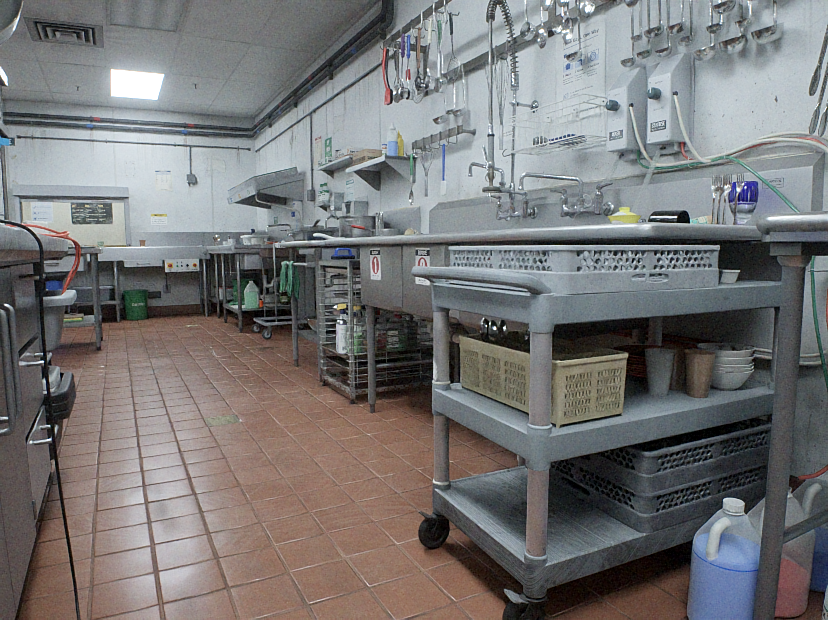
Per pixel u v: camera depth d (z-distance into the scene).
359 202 4.626
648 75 2.173
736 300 1.394
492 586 1.447
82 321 4.989
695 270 1.323
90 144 7.115
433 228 3.607
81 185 7.115
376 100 4.406
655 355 1.734
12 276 1.338
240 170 8.023
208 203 7.866
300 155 6.212
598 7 2.383
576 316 1.182
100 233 8.876
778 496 1.099
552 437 1.187
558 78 2.627
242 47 5.192
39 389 1.651
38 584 1.435
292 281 4.054
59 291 2.075
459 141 3.409
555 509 1.489
